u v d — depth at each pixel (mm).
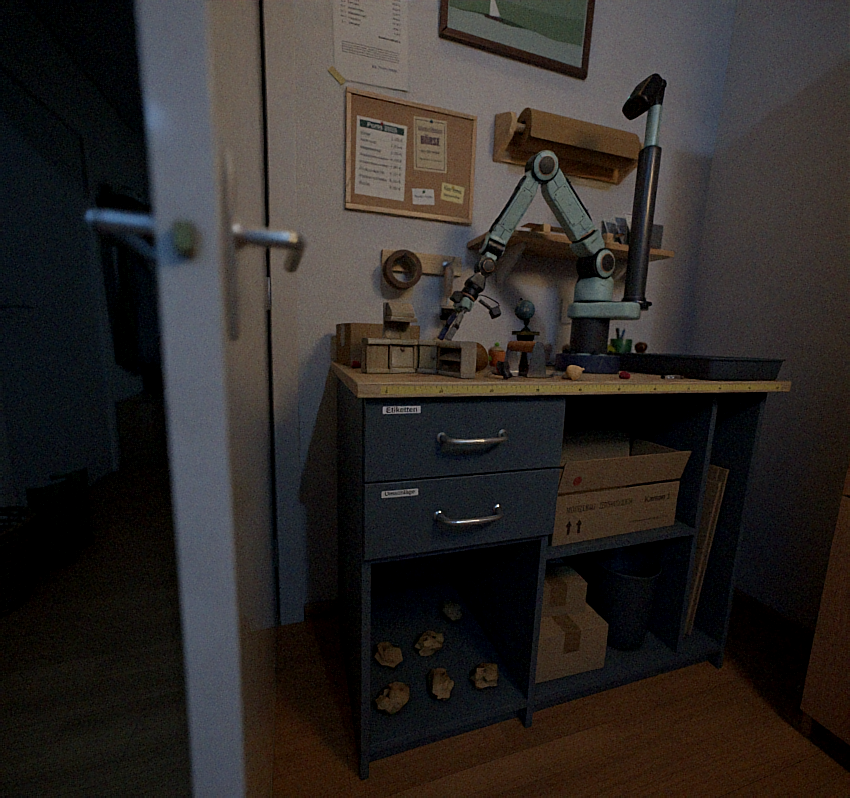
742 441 1067
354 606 869
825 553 1205
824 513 1205
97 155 2445
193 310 281
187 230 263
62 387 2042
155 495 2212
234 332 329
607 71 1317
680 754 903
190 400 289
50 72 2010
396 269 1190
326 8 1041
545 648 970
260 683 540
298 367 1163
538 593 892
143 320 2753
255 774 451
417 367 860
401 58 1113
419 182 1175
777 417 1315
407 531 743
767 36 1337
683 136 1452
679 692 1062
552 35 1233
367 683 792
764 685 1098
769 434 1338
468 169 1214
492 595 1100
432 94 1157
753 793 833
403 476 723
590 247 1006
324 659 1128
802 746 936
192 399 289
